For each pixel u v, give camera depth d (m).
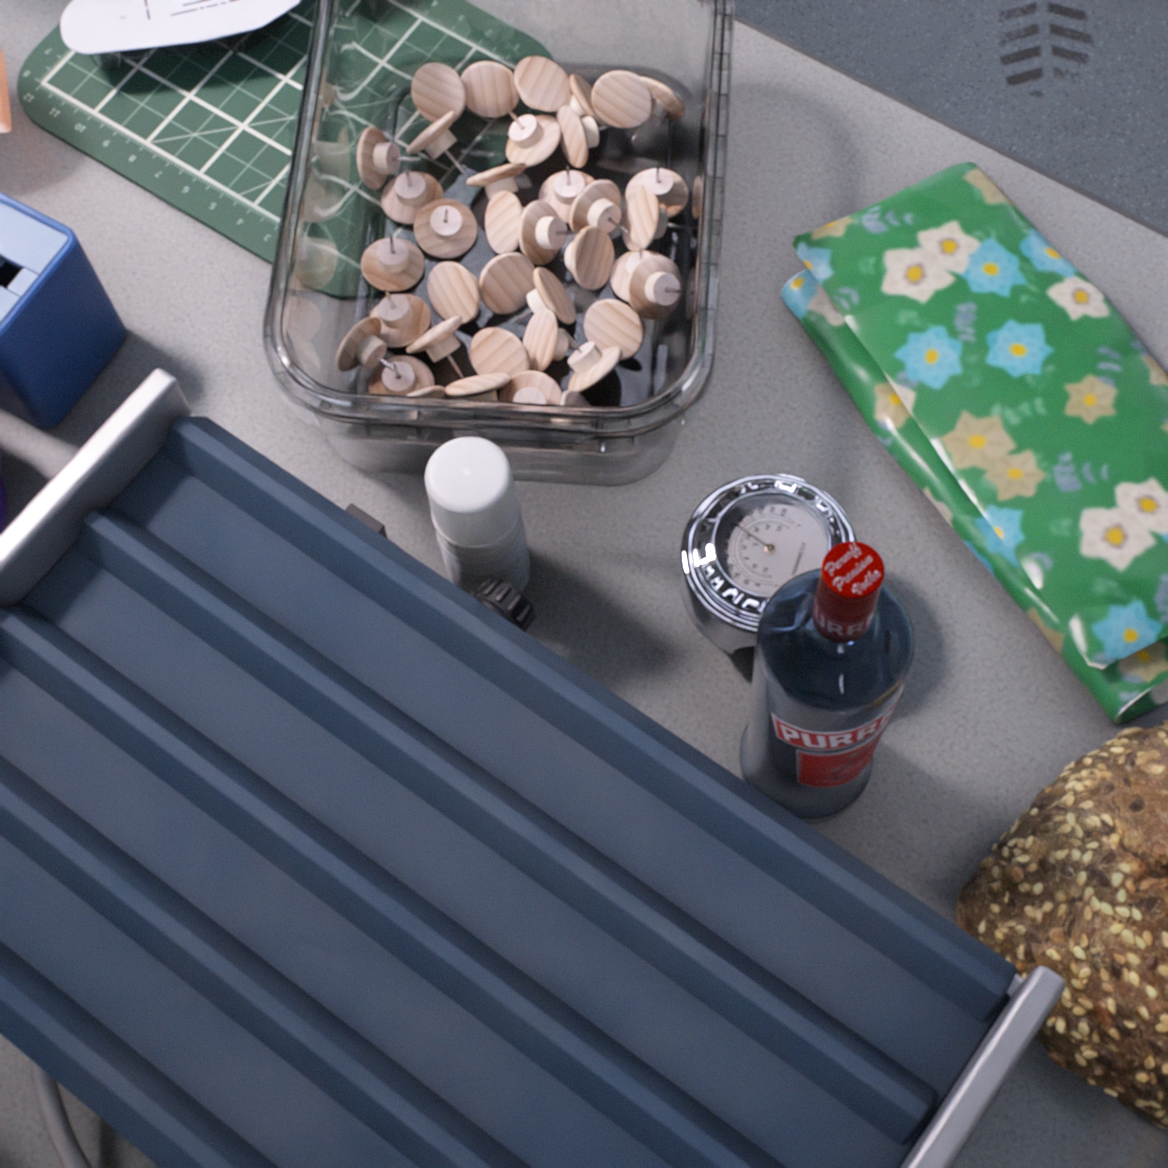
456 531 0.533
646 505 0.598
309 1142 0.419
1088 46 1.768
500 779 0.452
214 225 0.646
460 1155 0.408
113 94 0.671
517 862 0.442
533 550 0.594
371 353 0.601
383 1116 0.415
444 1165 0.410
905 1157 0.413
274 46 0.677
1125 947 0.494
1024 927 0.507
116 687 0.459
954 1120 0.398
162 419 0.486
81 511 0.478
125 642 0.471
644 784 0.449
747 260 0.634
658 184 0.631
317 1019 0.425
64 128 0.666
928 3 1.797
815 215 0.640
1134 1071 0.497
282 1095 0.424
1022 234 0.615
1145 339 0.615
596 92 0.633
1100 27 1.776
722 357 0.619
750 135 0.655
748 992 0.420
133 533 0.476
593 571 0.590
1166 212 1.689
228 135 0.662
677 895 0.438
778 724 0.476
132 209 0.654
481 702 0.460
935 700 0.567
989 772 0.557
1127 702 0.548
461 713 0.459
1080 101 1.743
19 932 0.442
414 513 0.601
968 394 0.587
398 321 0.612
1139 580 0.552
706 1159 0.406
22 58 0.684
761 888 0.438
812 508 0.543
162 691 0.465
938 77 1.761
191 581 0.467
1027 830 0.525
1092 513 0.563
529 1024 0.419
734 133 0.656
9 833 0.449
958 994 0.423
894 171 0.646
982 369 0.590
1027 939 0.505
